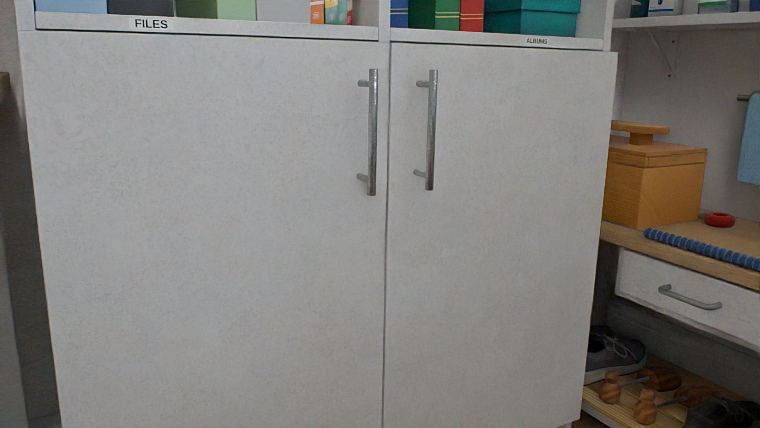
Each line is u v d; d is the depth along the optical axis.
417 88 0.898
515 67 0.974
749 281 0.964
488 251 1.029
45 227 0.703
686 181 1.246
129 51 0.706
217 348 0.836
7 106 0.946
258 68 0.781
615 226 1.228
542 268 1.098
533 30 1.056
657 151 1.188
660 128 1.227
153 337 0.791
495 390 1.108
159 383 0.808
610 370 1.307
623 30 1.482
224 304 0.827
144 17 0.723
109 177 0.725
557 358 1.169
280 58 0.792
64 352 0.742
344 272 0.906
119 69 0.705
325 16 0.875
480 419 1.106
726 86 1.342
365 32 0.861
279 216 0.838
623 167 1.216
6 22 0.922
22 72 0.660
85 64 0.687
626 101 1.576
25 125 0.963
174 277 0.787
